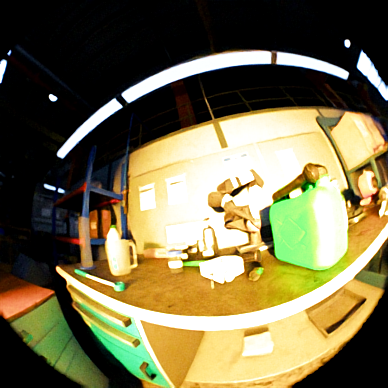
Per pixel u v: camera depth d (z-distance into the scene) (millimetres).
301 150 735
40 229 2353
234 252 597
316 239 160
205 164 971
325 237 142
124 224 1054
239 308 152
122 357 150
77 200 1021
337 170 565
